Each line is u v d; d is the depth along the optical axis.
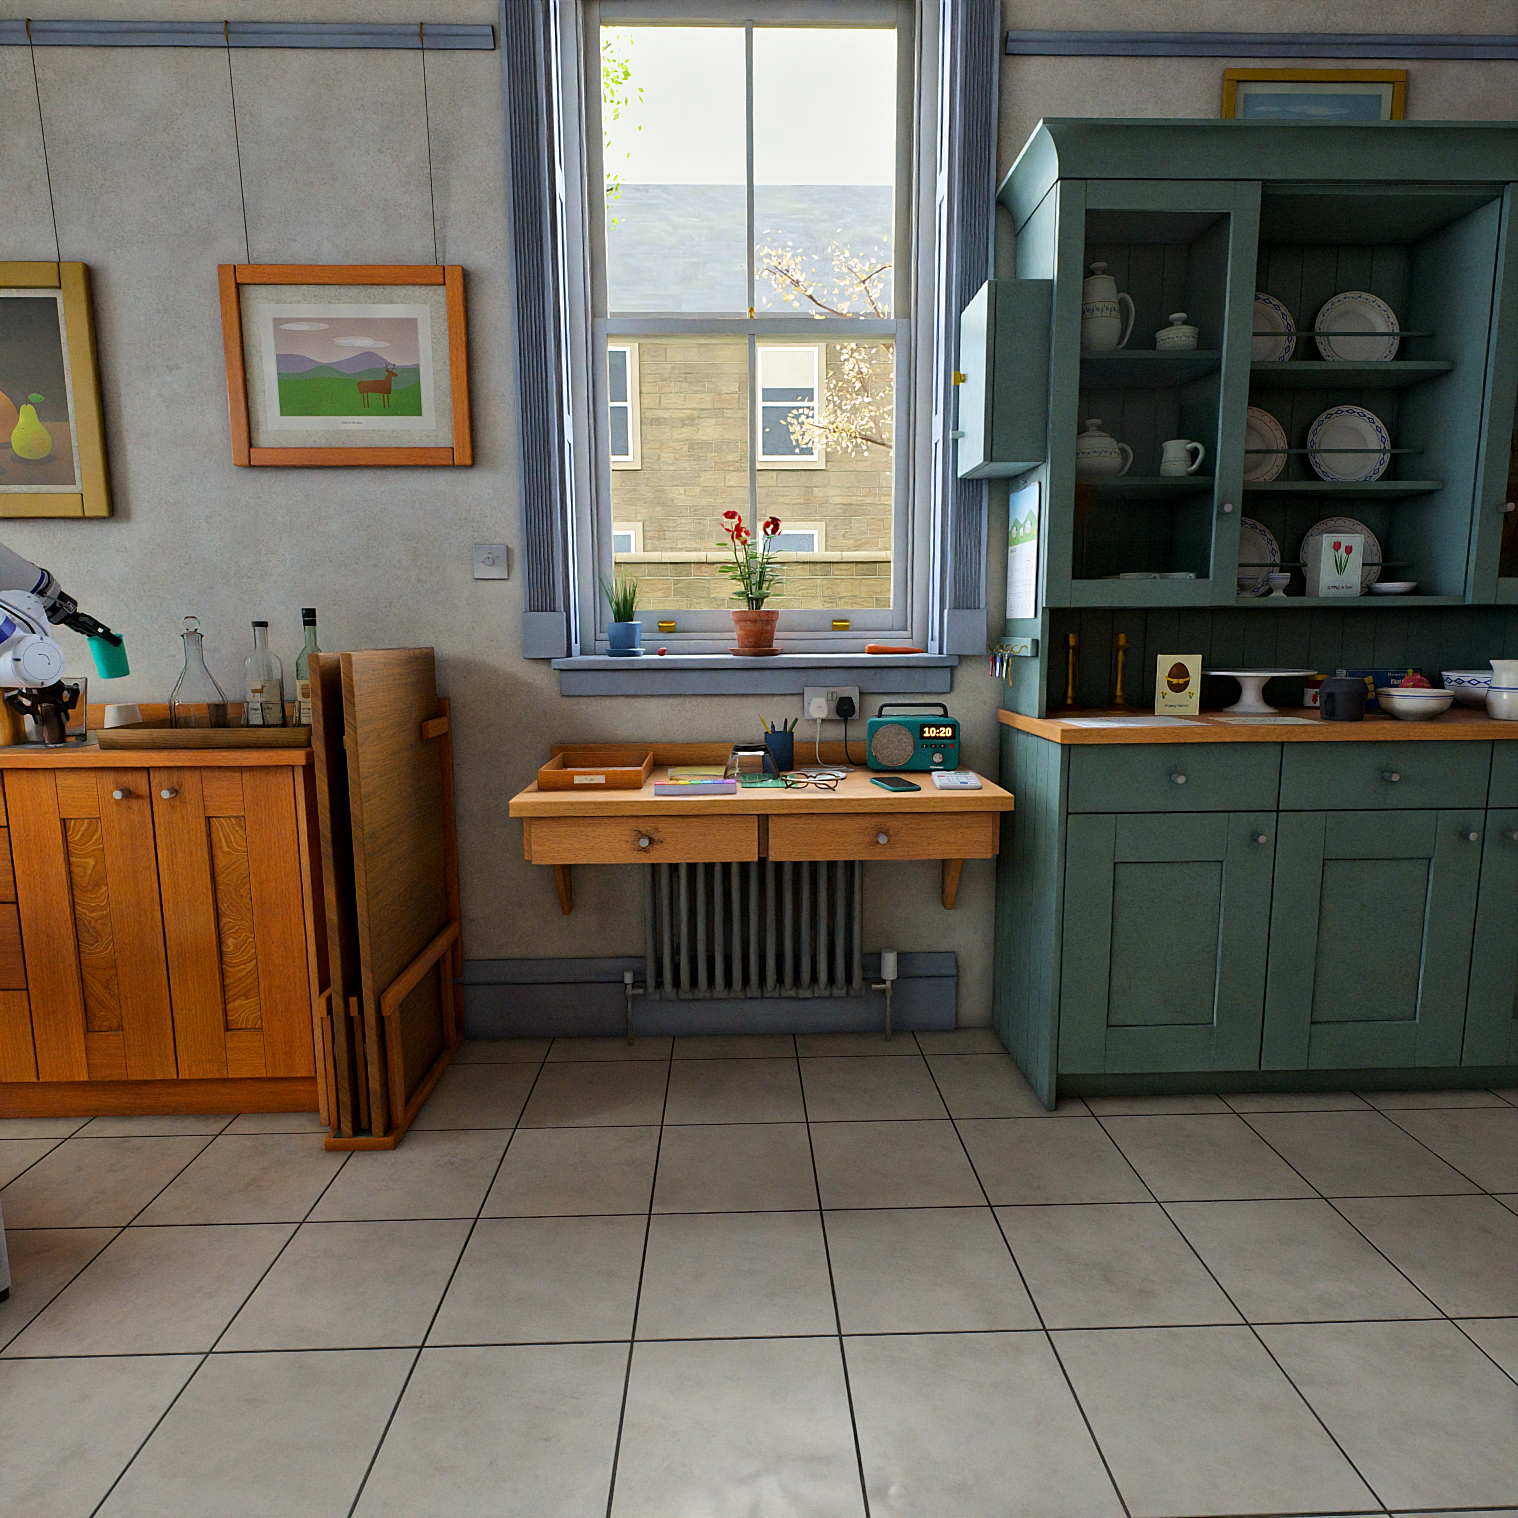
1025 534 2.343
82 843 2.094
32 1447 1.338
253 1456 1.321
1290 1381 1.441
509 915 2.628
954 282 2.411
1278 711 2.391
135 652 2.500
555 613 2.489
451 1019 2.524
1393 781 2.149
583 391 2.622
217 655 2.507
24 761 2.035
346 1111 2.077
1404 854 2.175
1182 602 2.240
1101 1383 1.438
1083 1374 1.455
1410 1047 2.241
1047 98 2.376
